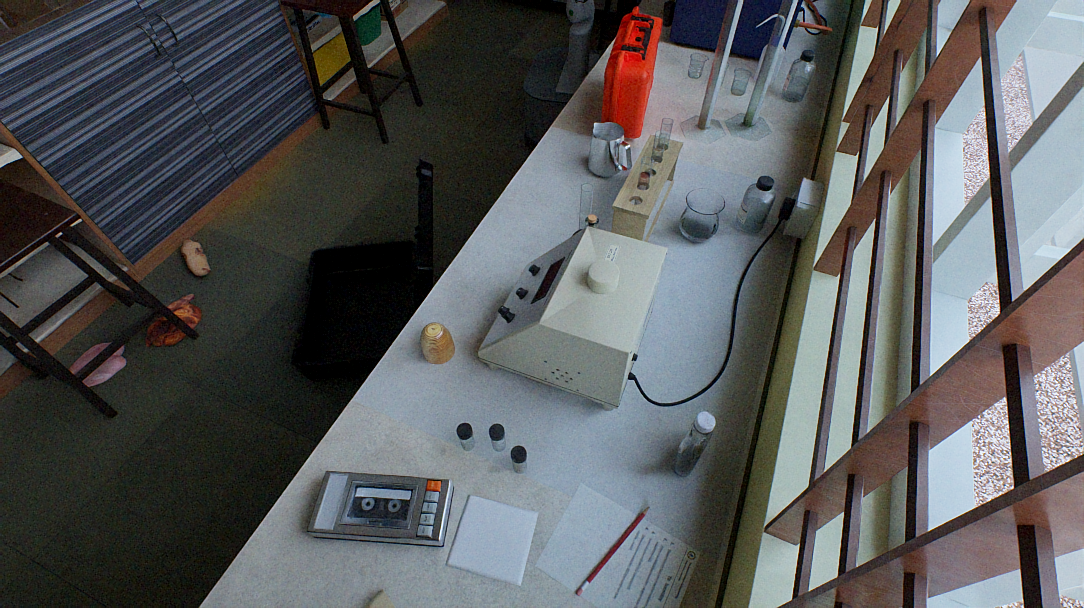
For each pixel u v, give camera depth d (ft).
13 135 5.438
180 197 7.243
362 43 10.121
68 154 5.905
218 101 7.307
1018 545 0.928
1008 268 1.264
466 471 3.033
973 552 1.059
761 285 3.834
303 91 8.577
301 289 7.010
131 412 5.972
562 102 7.837
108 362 6.245
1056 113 2.186
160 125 6.704
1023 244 2.600
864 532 2.351
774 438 2.737
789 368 2.953
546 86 8.074
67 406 6.023
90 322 6.698
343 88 9.365
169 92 6.678
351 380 6.194
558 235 4.144
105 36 5.874
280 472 5.551
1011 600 1.894
